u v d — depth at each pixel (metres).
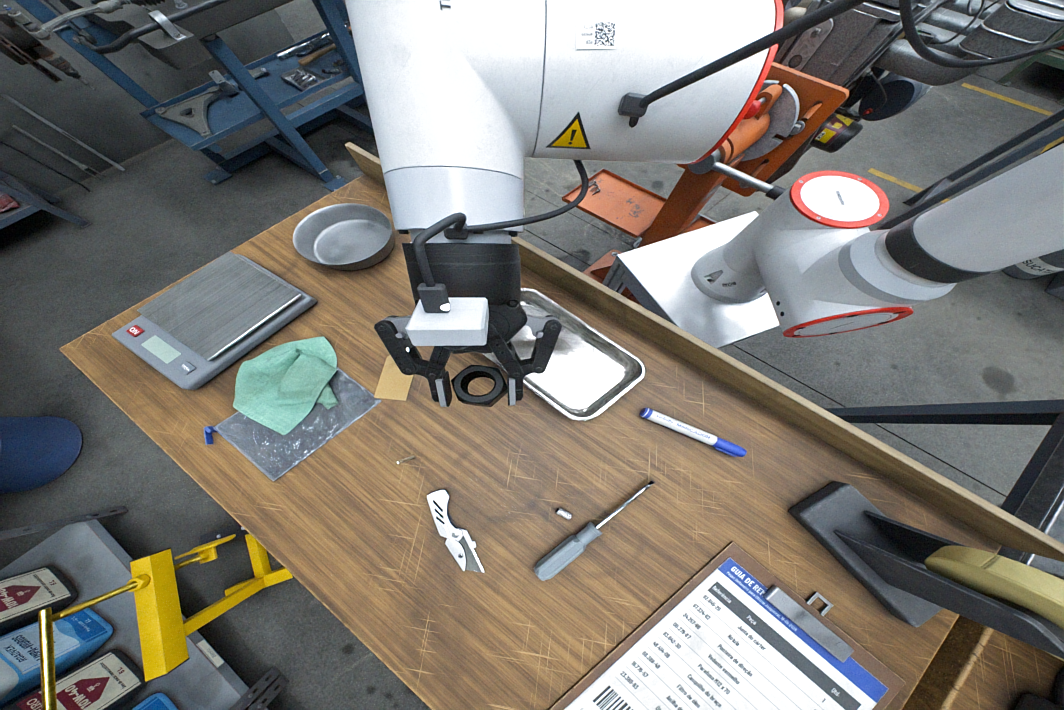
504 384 0.269
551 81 0.134
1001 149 1.300
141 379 0.429
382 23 0.120
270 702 1.000
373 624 0.339
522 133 0.155
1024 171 0.221
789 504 0.375
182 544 1.145
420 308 0.152
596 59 0.129
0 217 1.418
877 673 0.321
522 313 0.220
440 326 0.140
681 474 0.386
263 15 1.687
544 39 0.124
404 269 0.484
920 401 1.298
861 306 0.338
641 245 1.070
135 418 0.412
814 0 0.565
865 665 0.323
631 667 0.323
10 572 1.017
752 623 0.334
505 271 0.187
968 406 0.585
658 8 0.124
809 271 0.369
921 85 0.774
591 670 0.324
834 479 0.383
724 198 1.648
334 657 1.036
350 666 1.028
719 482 0.383
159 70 1.599
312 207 0.524
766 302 0.563
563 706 0.314
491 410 0.413
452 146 0.140
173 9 0.986
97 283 1.502
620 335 0.446
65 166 1.634
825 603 0.343
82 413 1.301
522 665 0.327
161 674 0.749
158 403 0.418
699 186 0.766
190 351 0.419
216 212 1.636
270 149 1.753
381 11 0.118
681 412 0.411
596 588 0.349
